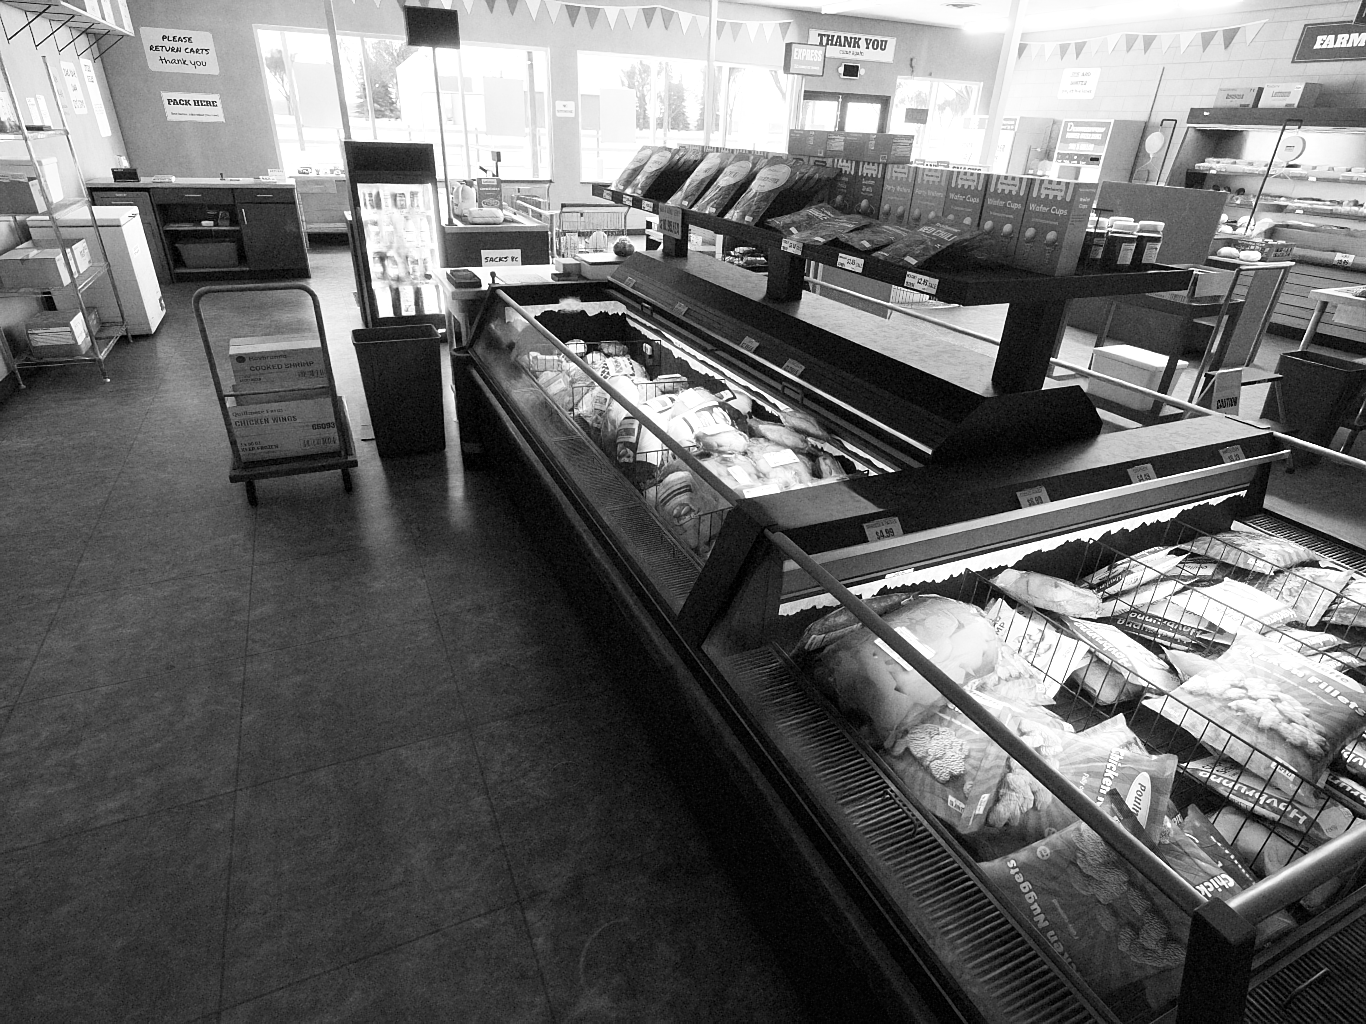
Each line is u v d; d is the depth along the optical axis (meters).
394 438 3.903
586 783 2.063
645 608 1.839
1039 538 1.927
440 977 1.585
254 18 8.846
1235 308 4.187
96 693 2.299
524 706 2.322
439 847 1.865
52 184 4.790
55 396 4.548
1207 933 0.793
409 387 3.809
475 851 1.859
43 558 2.956
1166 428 2.184
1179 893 0.834
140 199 7.092
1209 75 10.409
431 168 5.313
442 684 2.396
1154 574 1.911
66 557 2.969
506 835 1.904
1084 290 1.740
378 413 3.806
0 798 1.944
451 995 1.554
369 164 5.145
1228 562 1.973
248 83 9.082
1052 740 1.272
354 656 2.502
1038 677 1.597
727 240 7.117
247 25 8.847
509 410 2.961
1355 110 8.390
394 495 3.556
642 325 3.706
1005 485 1.783
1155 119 11.154
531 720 2.269
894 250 1.831
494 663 2.498
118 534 3.141
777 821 1.314
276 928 1.666
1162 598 2.023
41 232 5.201
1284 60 9.604
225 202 7.376
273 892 1.742
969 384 1.967
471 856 1.846
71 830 1.867
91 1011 1.500
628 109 11.128
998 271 1.811
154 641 2.530
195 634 2.572
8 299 4.782
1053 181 1.732
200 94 8.938
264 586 2.844
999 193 1.872
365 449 4.022
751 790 1.384
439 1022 1.507
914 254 1.784
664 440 1.965
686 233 3.603
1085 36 11.909
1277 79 9.705
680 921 1.717
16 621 2.597
